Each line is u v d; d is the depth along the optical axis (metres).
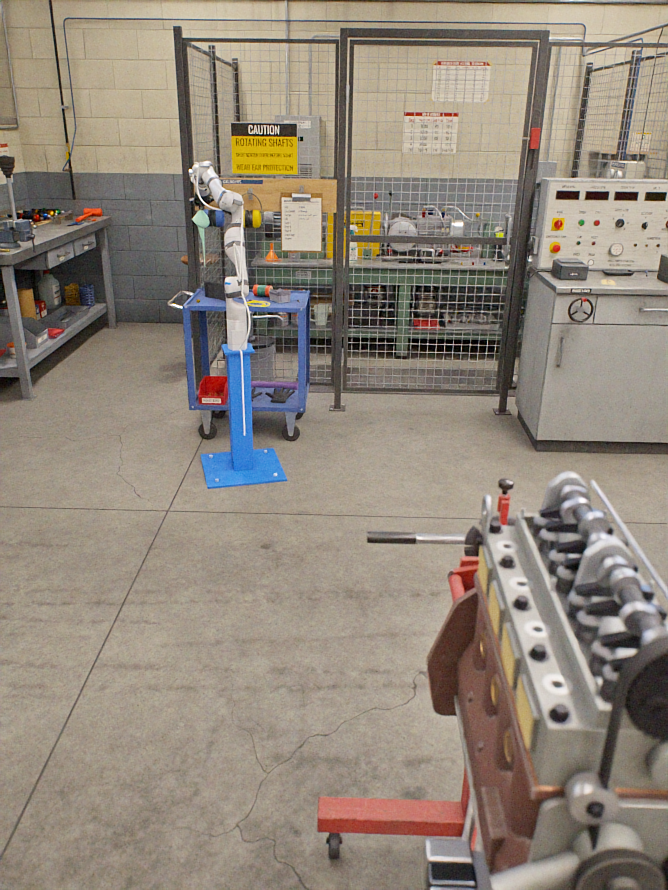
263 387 4.261
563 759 0.813
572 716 0.808
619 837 0.820
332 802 1.719
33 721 2.138
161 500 3.396
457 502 3.416
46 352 4.943
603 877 0.793
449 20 5.412
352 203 5.948
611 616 0.905
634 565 0.994
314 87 5.617
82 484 3.535
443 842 1.023
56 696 2.232
